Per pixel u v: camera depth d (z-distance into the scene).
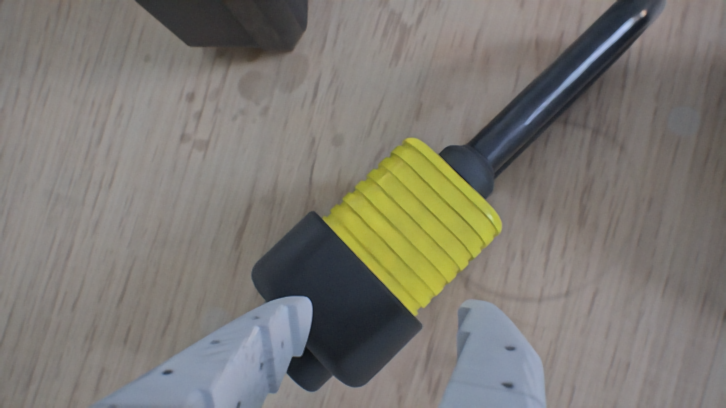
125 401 0.079
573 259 0.181
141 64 0.210
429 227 0.130
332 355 0.123
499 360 0.083
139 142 0.208
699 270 0.175
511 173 0.186
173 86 0.208
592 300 0.178
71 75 0.214
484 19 0.192
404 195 0.131
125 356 0.200
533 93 0.138
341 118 0.197
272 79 0.202
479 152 0.136
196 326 0.197
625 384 0.175
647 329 0.175
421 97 0.193
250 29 0.171
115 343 0.201
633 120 0.182
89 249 0.206
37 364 0.205
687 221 0.177
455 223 0.129
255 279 0.130
